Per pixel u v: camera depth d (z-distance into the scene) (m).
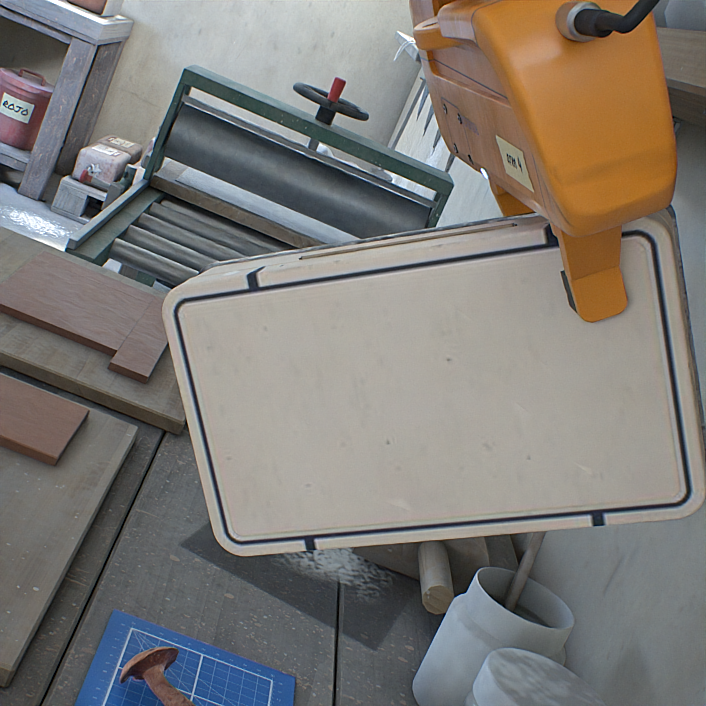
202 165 2.169
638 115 0.364
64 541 0.869
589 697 0.783
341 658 0.909
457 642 0.868
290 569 1.009
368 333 0.480
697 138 1.271
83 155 5.122
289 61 5.747
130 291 1.457
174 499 1.041
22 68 5.230
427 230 0.505
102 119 5.817
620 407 0.463
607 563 1.045
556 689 0.774
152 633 0.830
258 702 0.805
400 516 0.497
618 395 0.462
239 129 2.174
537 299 0.460
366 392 0.486
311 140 2.189
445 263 0.465
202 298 0.494
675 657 0.854
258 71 5.759
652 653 0.891
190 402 0.507
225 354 0.497
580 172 0.366
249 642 0.876
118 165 5.151
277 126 5.828
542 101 0.361
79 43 5.004
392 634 0.977
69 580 0.854
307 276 0.480
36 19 4.973
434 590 0.995
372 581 1.051
